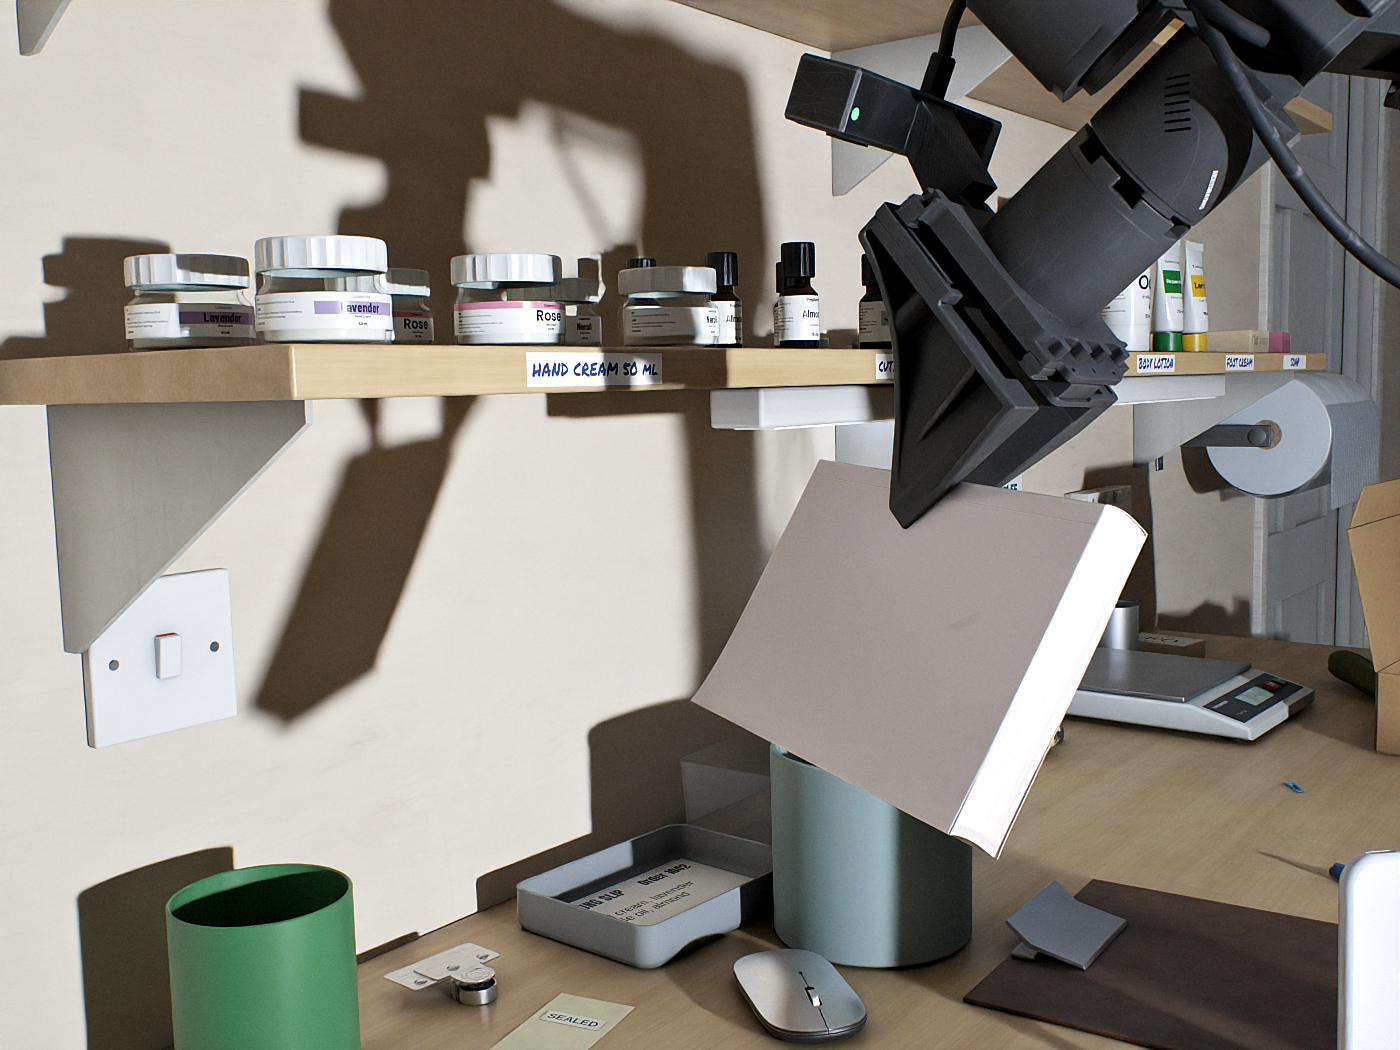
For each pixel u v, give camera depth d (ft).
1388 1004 2.073
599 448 3.455
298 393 1.798
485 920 3.132
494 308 2.267
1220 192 1.679
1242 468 6.530
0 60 2.257
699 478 3.785
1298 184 1.602
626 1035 2.563
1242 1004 2.611
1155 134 1.643
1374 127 9.893
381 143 2.875
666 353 2.393
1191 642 5.685
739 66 3.844
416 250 2.961
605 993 2.742
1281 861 3.391
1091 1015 2.579
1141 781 4.079
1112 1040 2.502
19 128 2.286
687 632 3.774
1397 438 10.883
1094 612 1.633
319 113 2.750
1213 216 7.115
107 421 2.232
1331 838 3.549
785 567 2.097
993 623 1.678
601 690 3.503
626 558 3.557
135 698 2.463
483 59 3.089
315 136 2.745
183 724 2.540
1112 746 4.468
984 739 1.600
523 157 3.200
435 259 3.004
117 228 2.427
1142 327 4.496
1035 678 1.604
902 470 1.890
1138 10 1.622
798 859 2.866
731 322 3.082
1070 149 1.731
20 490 2.314
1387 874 2.057
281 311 1.954
